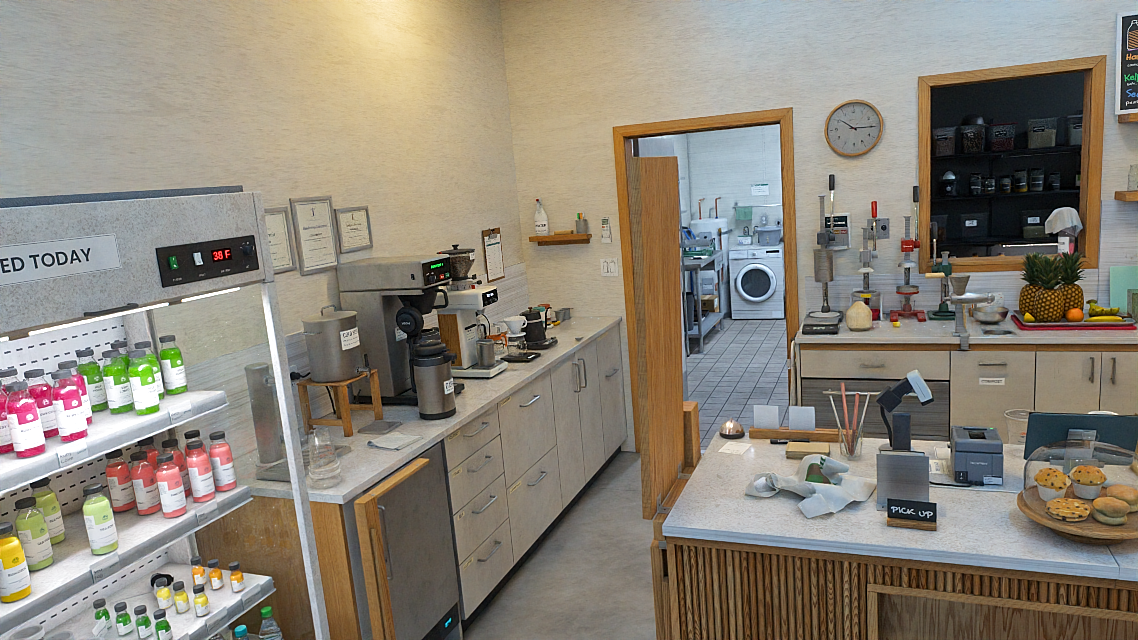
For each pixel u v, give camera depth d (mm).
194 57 2709
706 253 8221
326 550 2478
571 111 4855
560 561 3773
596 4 4664
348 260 3481
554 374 4020
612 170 4834
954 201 6268
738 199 9488
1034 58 3913
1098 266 3991
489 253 4694
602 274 4991
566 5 4732
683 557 2058
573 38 4757
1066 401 3617
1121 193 3789
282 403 2116
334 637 2542
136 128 2496
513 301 5006
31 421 1709
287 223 3111
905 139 4200
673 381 2236
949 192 6015
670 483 2233
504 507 3477
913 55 4106
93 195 1630
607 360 4796
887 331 3959
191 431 2221
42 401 1830
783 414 5660
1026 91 5938
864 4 4142
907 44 4106
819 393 4027
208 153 2762
